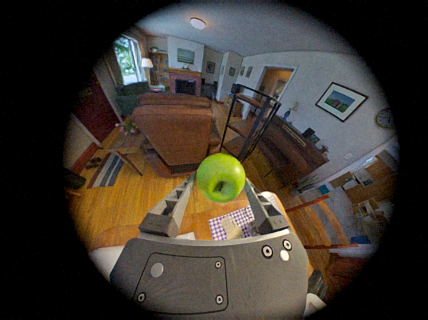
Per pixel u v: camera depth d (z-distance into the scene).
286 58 1.226
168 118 0.370
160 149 0.559
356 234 1.223
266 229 0.061
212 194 0.100
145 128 0.357
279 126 1.508
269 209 0.083
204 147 0.741
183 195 0.071
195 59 2.389
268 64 1.665
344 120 0.750
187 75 2.777
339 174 0.907
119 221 0.535
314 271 0.236
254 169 1.669
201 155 0.847
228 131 2.319
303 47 0.820
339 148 0.888
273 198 0.492
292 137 1.303
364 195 1.874
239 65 2.739
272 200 0.481
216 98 4.185
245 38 1.247
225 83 3.266
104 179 0.664
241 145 1.260
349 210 1.831
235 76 3.107
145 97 0.308
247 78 2.593
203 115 0.441
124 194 0.705
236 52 2.235
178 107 0.377
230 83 3.325
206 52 2.486
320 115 1.056
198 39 1.693
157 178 0.995
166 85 2.977
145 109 0.299
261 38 1.077
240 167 0.108
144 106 0.302
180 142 0.571
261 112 0.624
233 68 2.778
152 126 0.366
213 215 0.347
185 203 0.077
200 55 2.322
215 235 0.295
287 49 1.089
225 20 0.800
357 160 0.679
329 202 1.771
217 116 2.817
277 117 1.523
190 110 0.401
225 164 0.098
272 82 2.834
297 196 1.550
